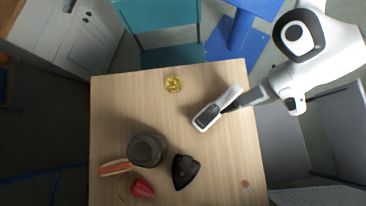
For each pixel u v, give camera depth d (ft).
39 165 4.748
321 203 2.858
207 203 2.024
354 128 2.004
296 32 1.139
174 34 5.190
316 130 4.358
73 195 4.523
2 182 1.898
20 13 2.684
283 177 2.860
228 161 2.094
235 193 2.021
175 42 5.137
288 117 3.036
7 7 2.628
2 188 4.707
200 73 2.337
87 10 3.846
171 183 2.097
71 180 4.601
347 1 4.956
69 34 3.590
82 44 3.981
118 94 2.372
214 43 4.985
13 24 2.649
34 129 4.962
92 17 4.034
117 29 5.026
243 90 2.246
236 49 4.722
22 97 5.188
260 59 4.830
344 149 2.165
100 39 4.486
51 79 5.227
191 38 5.121
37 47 3.064
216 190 2.043
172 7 2.551
